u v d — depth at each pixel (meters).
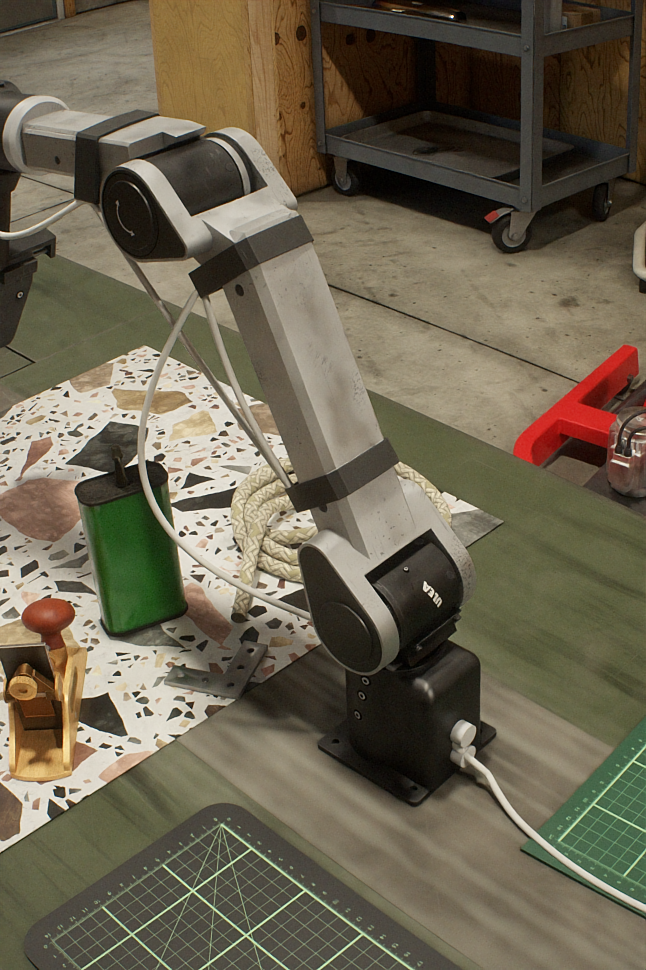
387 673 0.787
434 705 0.779
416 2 3.031
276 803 0.815
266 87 3.122
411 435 1.197
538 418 2.306
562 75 3.369
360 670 0.775
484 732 0.859
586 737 0.858
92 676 0.920
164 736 0.866
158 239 0.712
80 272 1.560
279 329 0.712
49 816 0.802
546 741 0.856
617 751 0.841
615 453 1.951
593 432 2.111
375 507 0.759
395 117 3.408
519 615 0.971
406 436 1.196
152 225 0.709
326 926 0.726
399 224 3.127
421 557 0.782
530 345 2.550
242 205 0.725
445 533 0.794
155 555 0.935
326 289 0.734
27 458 1.180
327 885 0.753
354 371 0.749
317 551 0.747
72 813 0.807
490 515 1.081
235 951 0.711
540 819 0.797
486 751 0.850
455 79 3.569
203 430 1.212
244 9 3.048
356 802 0.814
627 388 2.381
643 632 0.950
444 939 0.719
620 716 0.875
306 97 3.179
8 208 0.930
